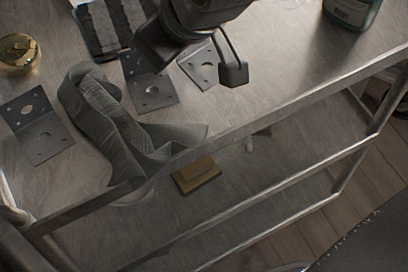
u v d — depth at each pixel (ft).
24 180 2.052
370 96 5.303
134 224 3.052
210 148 2.109
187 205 3.108
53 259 2.265
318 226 4.641
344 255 1.269
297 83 2.271
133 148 1.992
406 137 5.073
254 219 4.157
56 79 2.285
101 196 1.962
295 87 2.261
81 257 2.958
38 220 1.897
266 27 2.423
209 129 2.161
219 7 1.344
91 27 2.375
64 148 2.109
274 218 4.160
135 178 1.964
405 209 1.325
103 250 2.978
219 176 3.199
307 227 4.636
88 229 3.038
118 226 3.046
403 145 5.031
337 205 4.737
